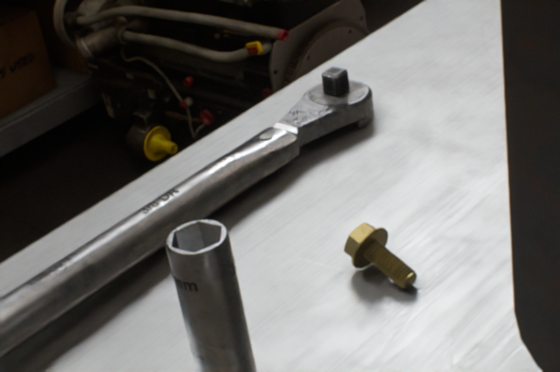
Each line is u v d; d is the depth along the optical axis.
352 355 0.365
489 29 0.568
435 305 0.381
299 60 1.844
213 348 0.332
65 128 2.351
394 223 0.428
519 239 0.298
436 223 0.424
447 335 0.367
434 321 0.374
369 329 0.375
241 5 1.874
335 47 1.907
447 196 0.439
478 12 0.588
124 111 2.132
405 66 0.545
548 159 0.278
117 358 0.381
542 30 0.260
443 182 0.448
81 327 0.400
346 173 0.465
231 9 1.896
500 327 0.367
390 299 0.388
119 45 2.156
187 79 2.001
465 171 0.453
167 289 0.412
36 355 0.389
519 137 0.281
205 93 1.999
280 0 1.758
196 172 0.448
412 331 0.371
